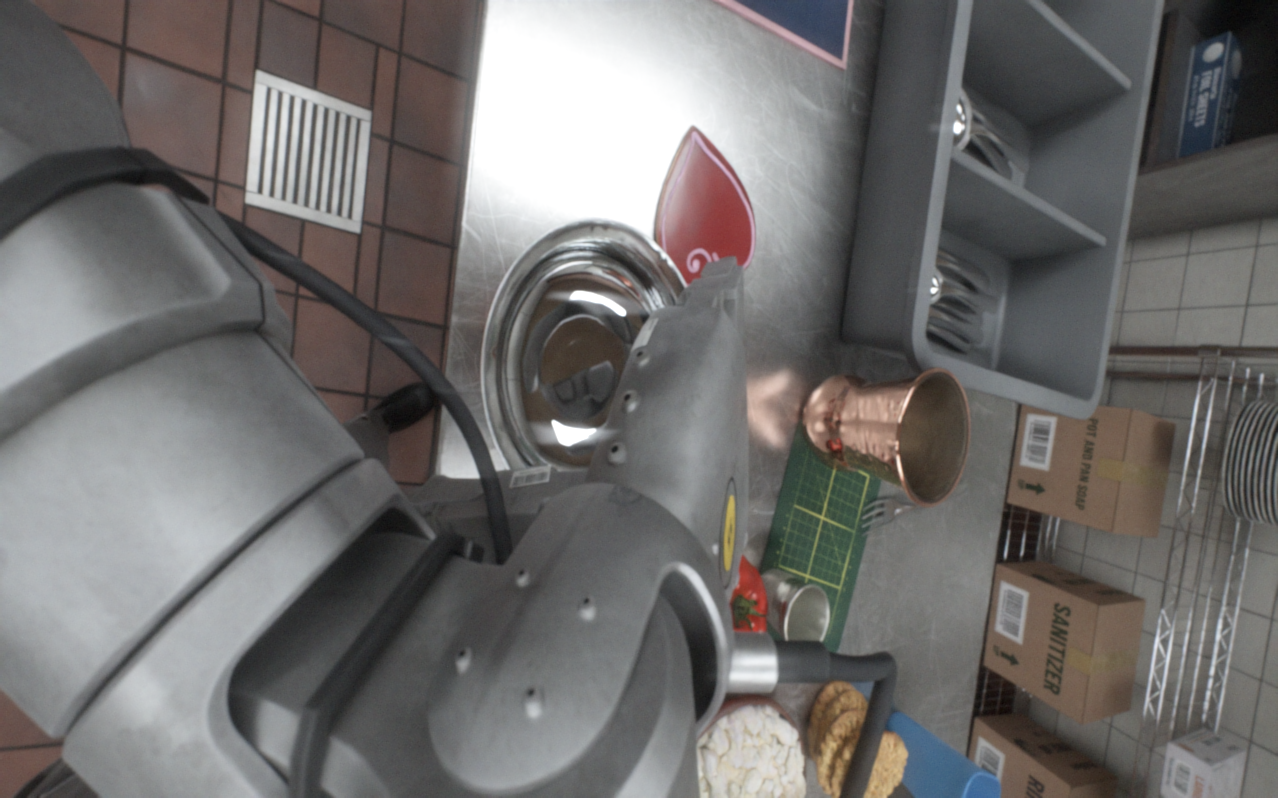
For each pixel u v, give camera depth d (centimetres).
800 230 43.8
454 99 111.2
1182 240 166.5
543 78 33.9
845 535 48.9
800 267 44.1
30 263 6.4
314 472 8.8
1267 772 139.0
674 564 9.7
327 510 8.5
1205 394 157.8
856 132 45.4
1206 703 143.0
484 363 27.7
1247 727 143.2
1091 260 48.5
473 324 33.4
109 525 6.8
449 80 110.5
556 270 34.0
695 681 12.3
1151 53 46.2
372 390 109.7
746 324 42.3
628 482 11.7
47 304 6.4
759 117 41.1
